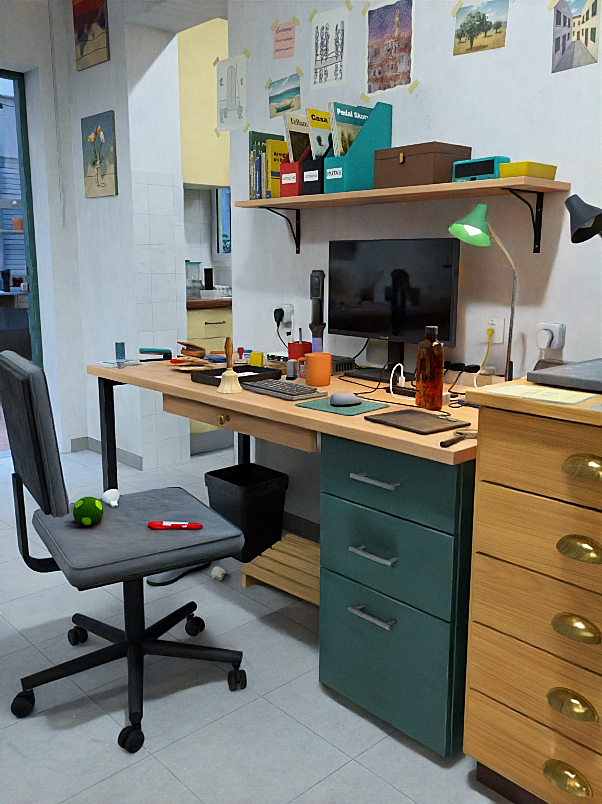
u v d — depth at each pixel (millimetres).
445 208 2311
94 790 1583
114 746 1723
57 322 4134
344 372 2453
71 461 4109
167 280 3869
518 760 1476
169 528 1850
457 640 1603
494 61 2128
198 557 1766
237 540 1817
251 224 3015
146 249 3759
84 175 3959
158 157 3739
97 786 1595
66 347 4190
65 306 4153
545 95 2028
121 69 3591
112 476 2684
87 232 4052
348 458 1743
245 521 2699
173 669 2042
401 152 2151
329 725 1802
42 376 1540
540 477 1360
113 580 1666
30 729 1785
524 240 2125
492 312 2232
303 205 2604
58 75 3953
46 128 3947
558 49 1985
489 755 1528
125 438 4025
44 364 4302
